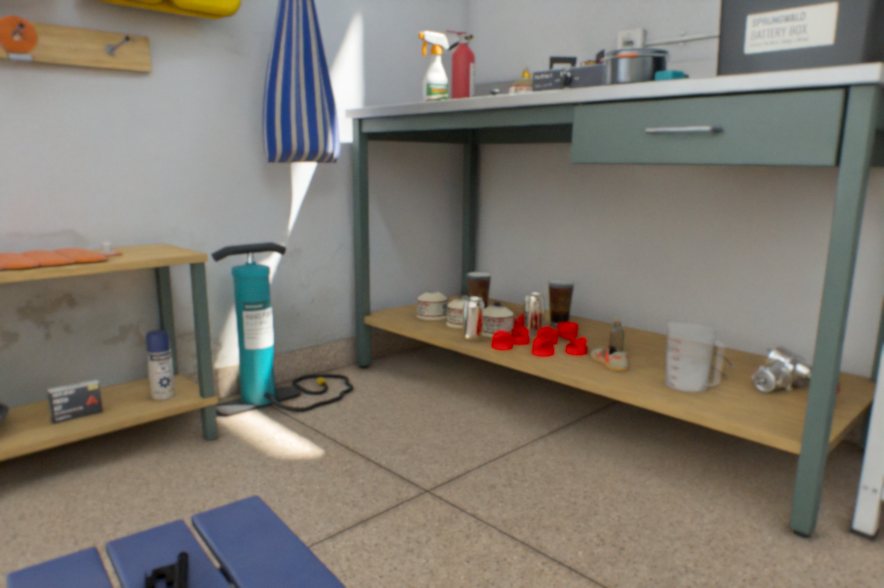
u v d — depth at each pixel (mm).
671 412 1438
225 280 1948
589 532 1280
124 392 1692
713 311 1944
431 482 1476
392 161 2328
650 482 1484
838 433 1292
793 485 1473
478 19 2442
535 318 1999
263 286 1841
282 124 1843
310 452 1622
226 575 444
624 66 1433
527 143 2360
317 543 1234
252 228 1983
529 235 2415
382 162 2297
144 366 1816
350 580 1126
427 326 2109
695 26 1860
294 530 1277
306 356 2186
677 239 1994
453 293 2666
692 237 1959
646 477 1507
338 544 1232
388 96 2269
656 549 1224
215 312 1942
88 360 1708
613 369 1671
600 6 2068
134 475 1492
